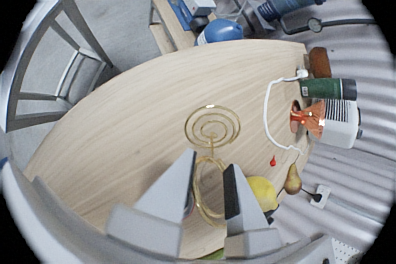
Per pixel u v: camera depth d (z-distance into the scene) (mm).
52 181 64
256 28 483
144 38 772
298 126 290
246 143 192
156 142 130
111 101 101
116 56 709
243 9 396
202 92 143
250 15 437
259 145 210
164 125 131
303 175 421
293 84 251
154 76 116
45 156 59
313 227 190
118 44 685
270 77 198
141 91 113
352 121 145
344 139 183
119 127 109
